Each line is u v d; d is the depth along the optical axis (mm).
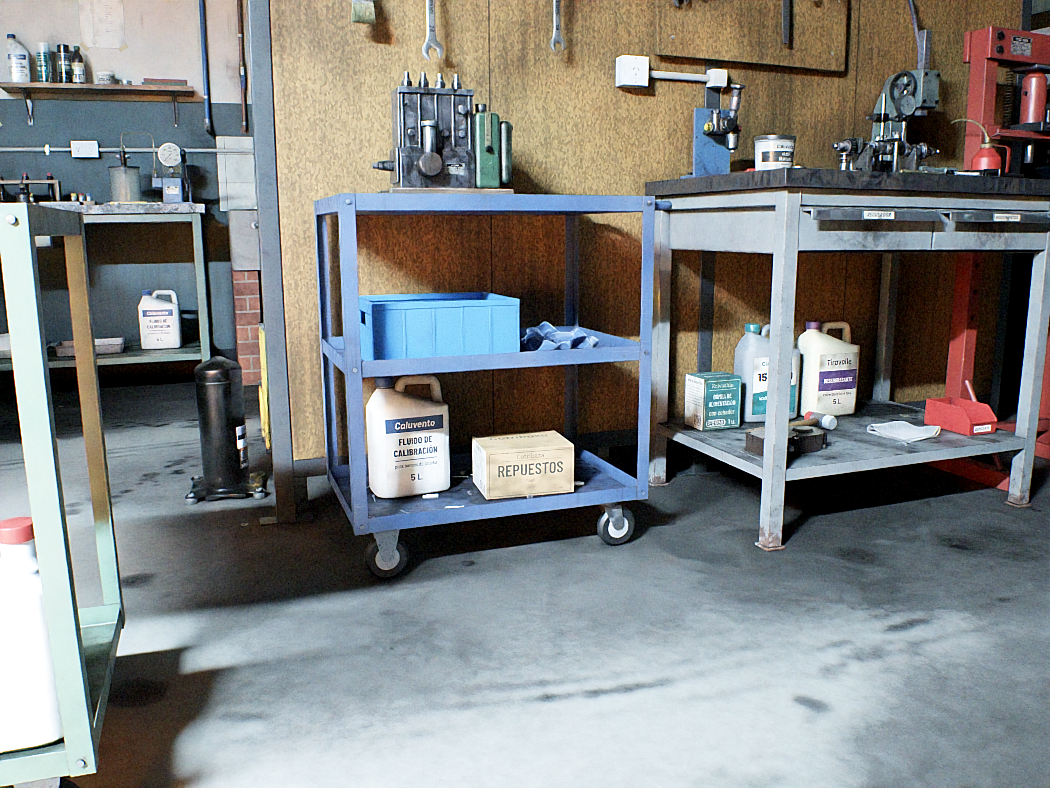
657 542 2111
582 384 2494
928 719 1324
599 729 1315
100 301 4420
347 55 2100
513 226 2333
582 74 2322
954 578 1867
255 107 2048
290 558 2015
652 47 2379
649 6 2353
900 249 2030
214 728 1315
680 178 2320
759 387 2492
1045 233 2193
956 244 2089
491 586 1855
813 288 2721
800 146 2608
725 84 2437
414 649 1574
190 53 4353
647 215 1912
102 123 4269
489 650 1570
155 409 3719
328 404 2186
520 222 2338
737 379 2430
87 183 4296
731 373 2669
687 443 2376
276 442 2215
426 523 1865
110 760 1227
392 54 2138
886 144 2164
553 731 1311
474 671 1494
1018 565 1932
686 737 1291
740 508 2363
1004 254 2991
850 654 1538
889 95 2515
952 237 2081
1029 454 2319
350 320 1724
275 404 2196
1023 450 2316
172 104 4364
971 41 2475
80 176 4279
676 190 2288
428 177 1923
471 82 2220
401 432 2022
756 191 1991
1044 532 2141
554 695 1415
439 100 1910
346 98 2119
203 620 1688
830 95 2613
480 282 2329
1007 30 2415
